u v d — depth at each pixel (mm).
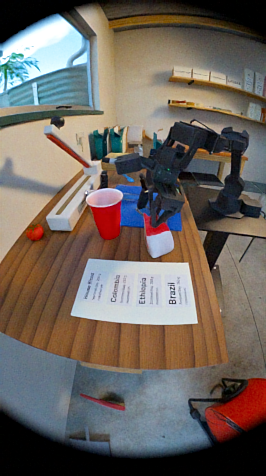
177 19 698
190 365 197
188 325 255
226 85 1197
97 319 264
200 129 239
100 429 437
